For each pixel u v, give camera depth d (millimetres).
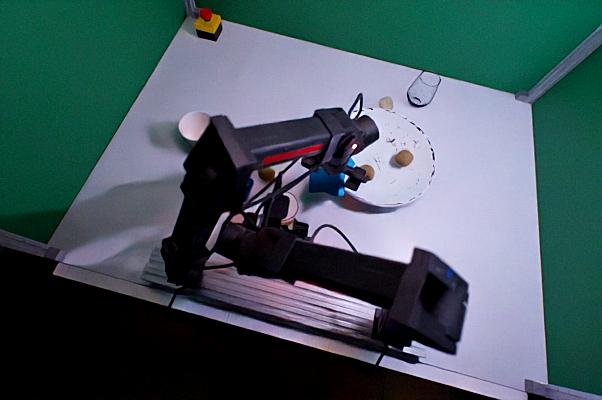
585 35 841
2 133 577
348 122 529
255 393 1381
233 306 725
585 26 821
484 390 702
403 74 1061
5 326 1404
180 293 727
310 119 492
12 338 1388
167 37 1005
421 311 305
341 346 713
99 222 777
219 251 514
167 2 957
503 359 728
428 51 1003
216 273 722
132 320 1455
